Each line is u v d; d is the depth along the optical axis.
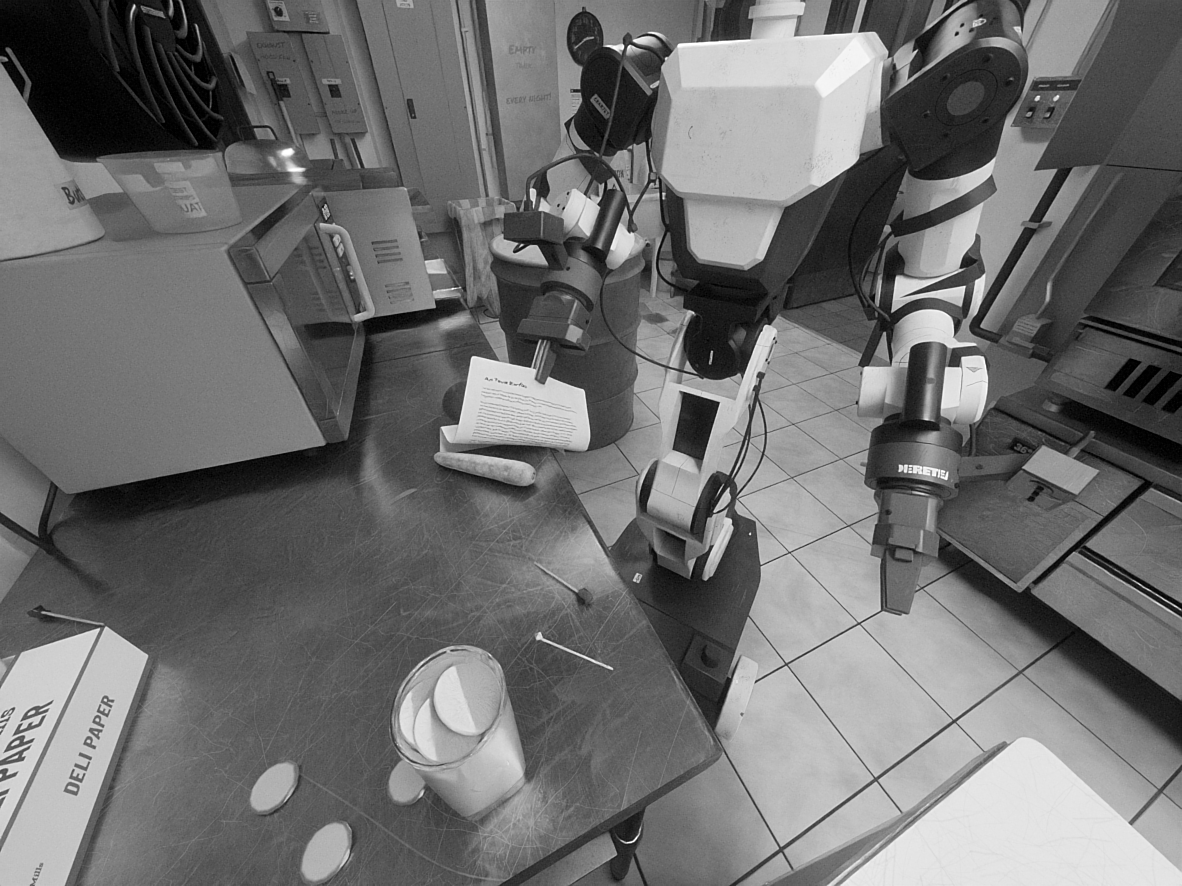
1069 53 1.595
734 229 0.612
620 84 0.611
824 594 1.446
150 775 0.351
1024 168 1.786
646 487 0.928
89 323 0.463
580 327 0.627
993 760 0.325
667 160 0.594
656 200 3.164
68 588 0.487
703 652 1.065
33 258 0.432
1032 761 0.325
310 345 0.575
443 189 2.991
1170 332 0.909
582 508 0.584
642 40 0.641
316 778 0.349
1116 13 1.204
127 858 0.313
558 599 0.475
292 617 0.459
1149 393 1.058
